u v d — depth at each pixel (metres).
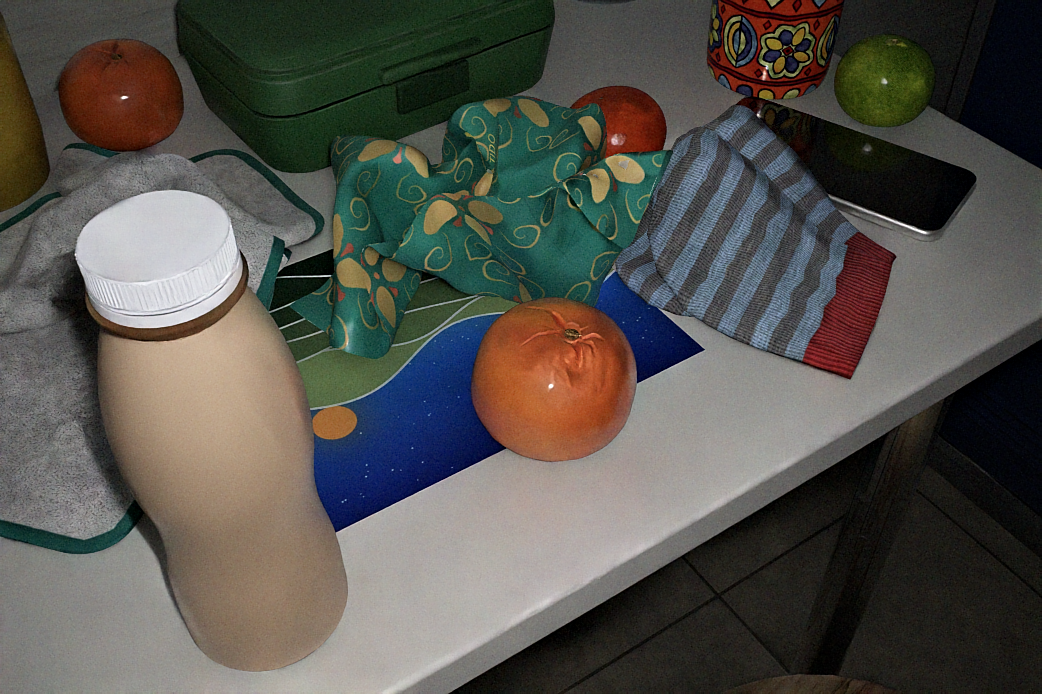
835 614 0.816
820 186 0.556
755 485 0.433
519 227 0.441
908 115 0.614
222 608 0.338
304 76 0.551
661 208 0.504
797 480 0.454
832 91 0.669
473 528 0.414
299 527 0.333
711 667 1.177
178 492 0.292
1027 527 1.284
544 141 0.521
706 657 1.186
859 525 0.743
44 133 0.631
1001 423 1.242
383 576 0.397
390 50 0.576
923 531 1.317
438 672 0.371
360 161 0.483
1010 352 0.514
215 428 0.281
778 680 0.680
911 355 0.487
